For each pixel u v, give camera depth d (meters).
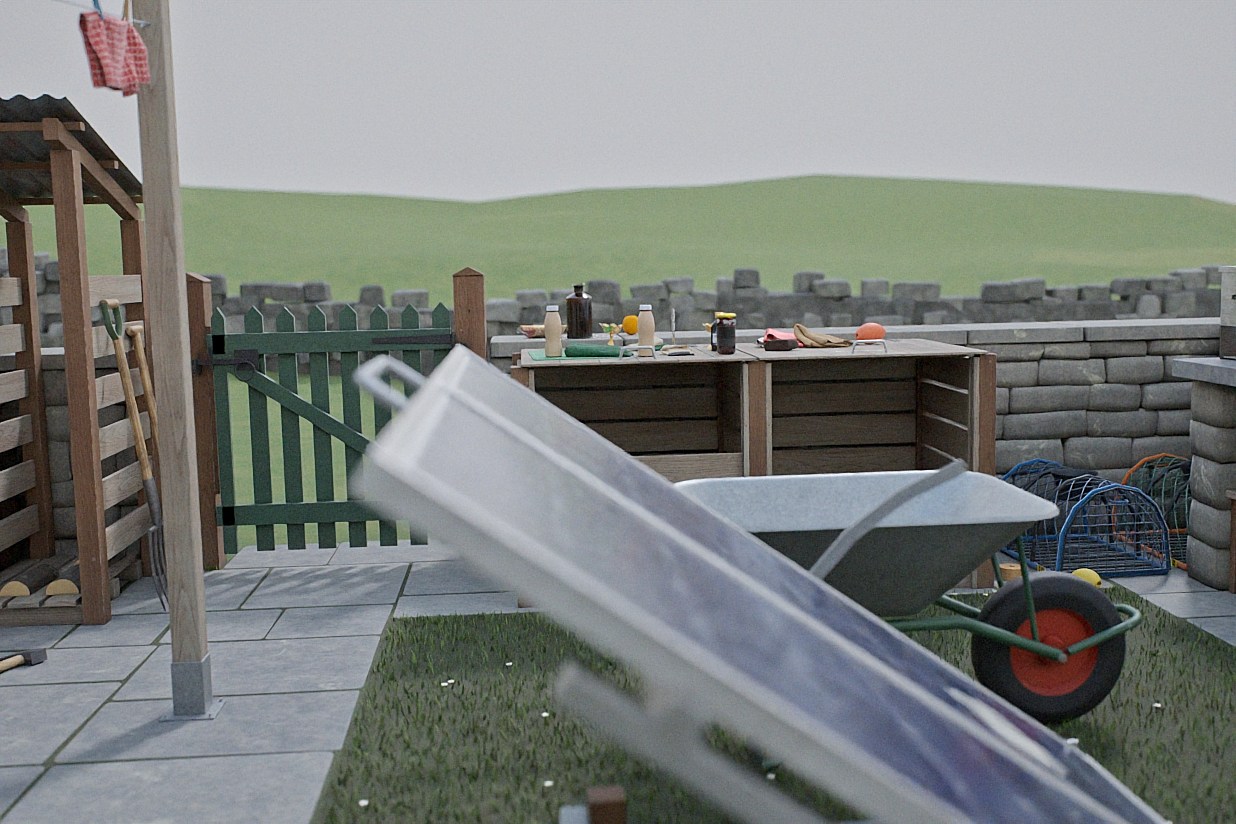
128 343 4.543
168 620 4.223
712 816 2.646
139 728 3.226
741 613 1.442
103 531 4.199
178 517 3.247
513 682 3.502
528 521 1.156
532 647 3.843
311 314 4.851
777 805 1.055
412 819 2.663
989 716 2.085
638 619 1.029
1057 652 3.035
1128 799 2.239
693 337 4.985
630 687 3.405
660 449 4.968
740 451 4.576
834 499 3.305
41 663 3.785
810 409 4.997
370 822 2.653
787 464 5.014
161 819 2.686
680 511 2.071
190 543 3.257
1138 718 3.149
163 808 2.741
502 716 3.260
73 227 4.041
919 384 4.999
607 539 1.341
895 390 5.015
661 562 1.426
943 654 3.689
